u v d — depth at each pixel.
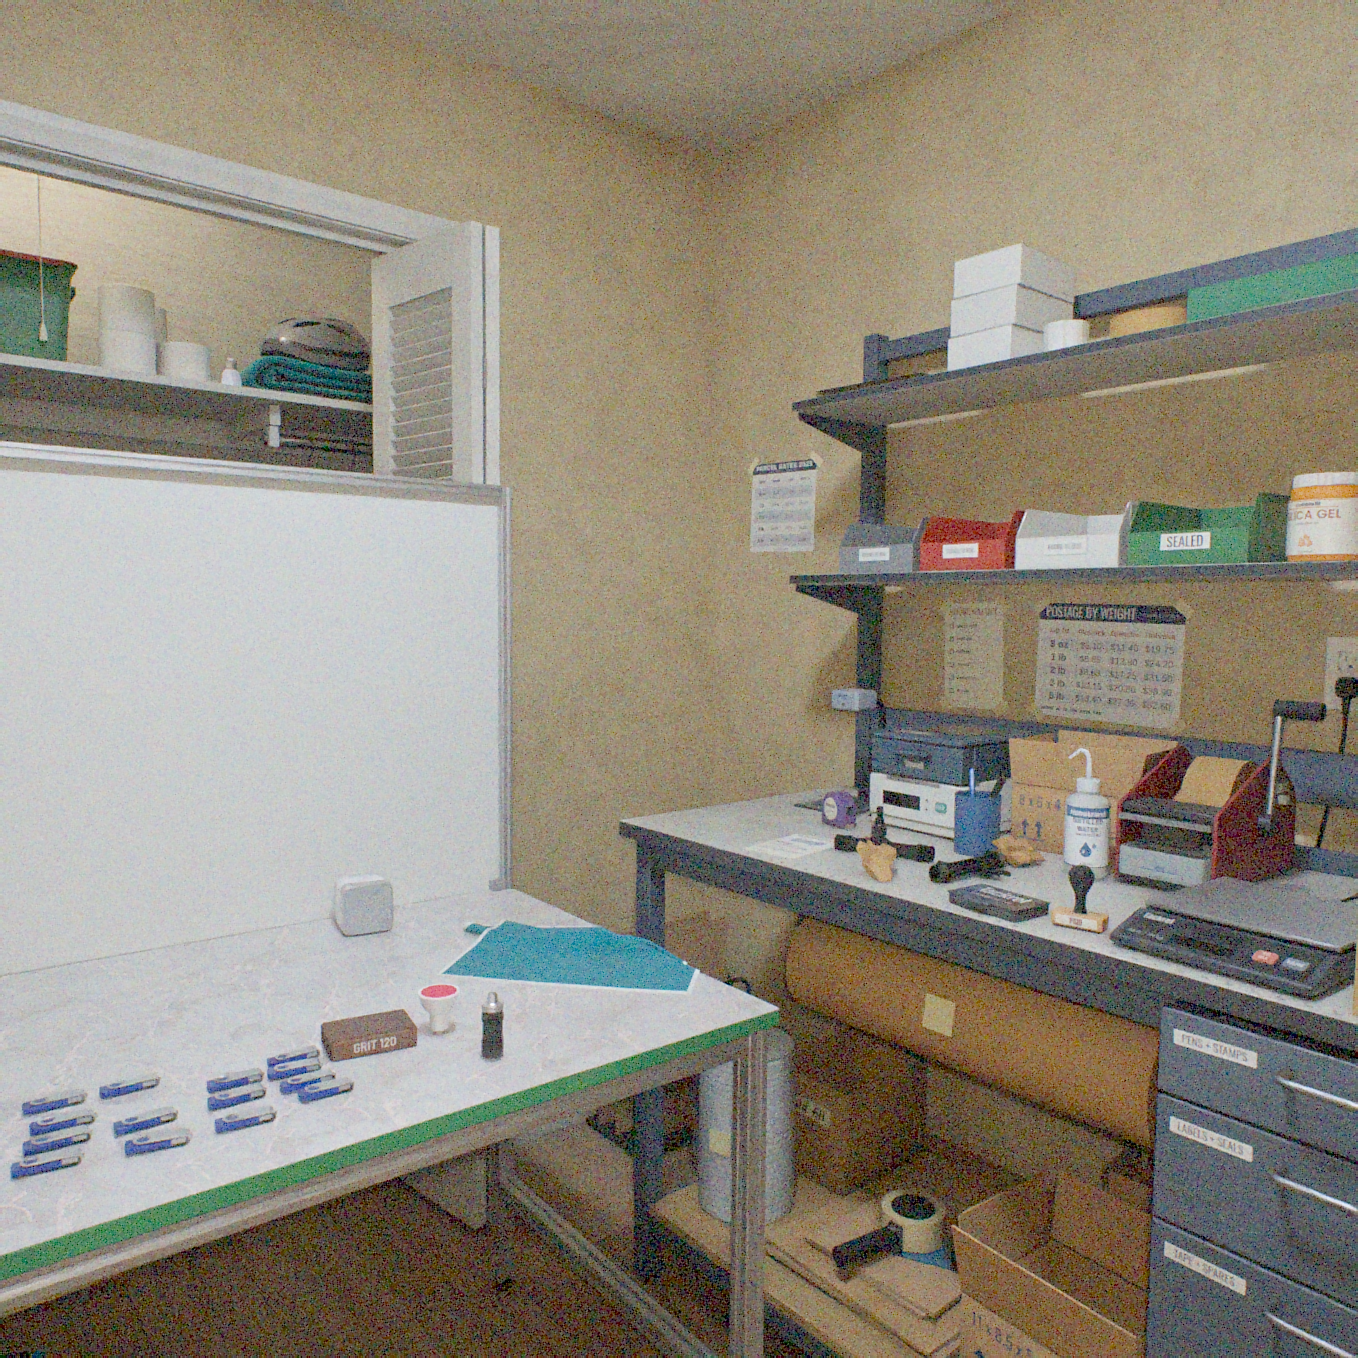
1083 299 1.849
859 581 1.929
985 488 2.089
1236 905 1.235
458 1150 1.085
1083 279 1.913
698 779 2.766
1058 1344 1.366
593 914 2.570
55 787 1.467
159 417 2.569
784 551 2.529
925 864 1.599
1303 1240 1.044
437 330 2.050
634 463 2.568
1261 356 1.573
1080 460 1.931
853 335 2.337
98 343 2.262
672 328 2.619
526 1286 1.940
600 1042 1.240
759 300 2.562
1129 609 1.868
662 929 1.916
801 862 1.605
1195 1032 1.120
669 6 2.014
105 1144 0.996
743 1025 1.312
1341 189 1.588
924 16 2.040
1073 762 1.635
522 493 2.370
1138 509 1.556
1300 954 1.097
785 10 2.023
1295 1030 1.037
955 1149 2.143
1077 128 1.911
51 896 1.473
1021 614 2.037
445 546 1.809
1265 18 1.660
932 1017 1.499
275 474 1.607
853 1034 2.260
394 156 2.130
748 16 2.045
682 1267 2.000
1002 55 2.023
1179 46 1.765
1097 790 1.525
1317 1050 1.034
